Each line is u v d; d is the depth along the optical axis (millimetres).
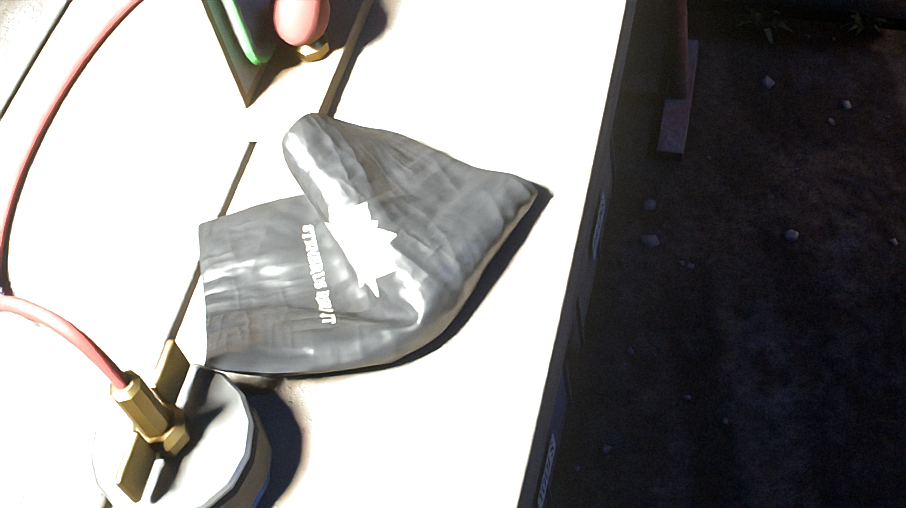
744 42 1765
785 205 1571
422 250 615
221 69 699
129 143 752
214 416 570
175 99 748
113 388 516
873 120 1637
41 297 685
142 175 732
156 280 679
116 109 774
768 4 1809
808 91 1687
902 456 1325
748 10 1806
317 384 620
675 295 1512
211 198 710
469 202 644
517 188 652
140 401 522
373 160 649
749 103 1689
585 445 1405
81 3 857
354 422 603
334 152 635
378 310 628
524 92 723
